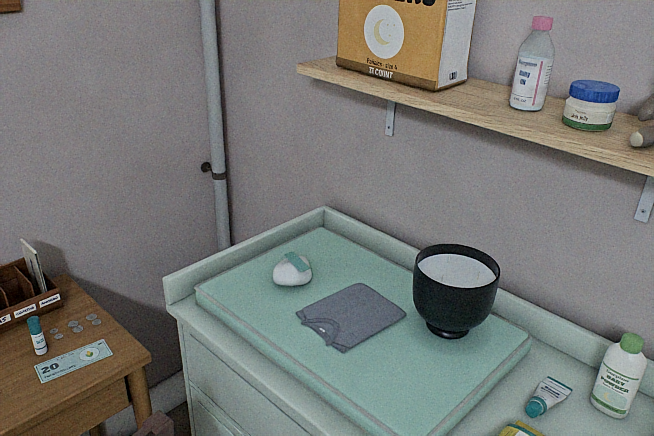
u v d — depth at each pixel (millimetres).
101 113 1549
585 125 889
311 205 1669
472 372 1057
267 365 1129
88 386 1244
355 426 1003
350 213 1561
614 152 821
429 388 1019
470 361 1082
